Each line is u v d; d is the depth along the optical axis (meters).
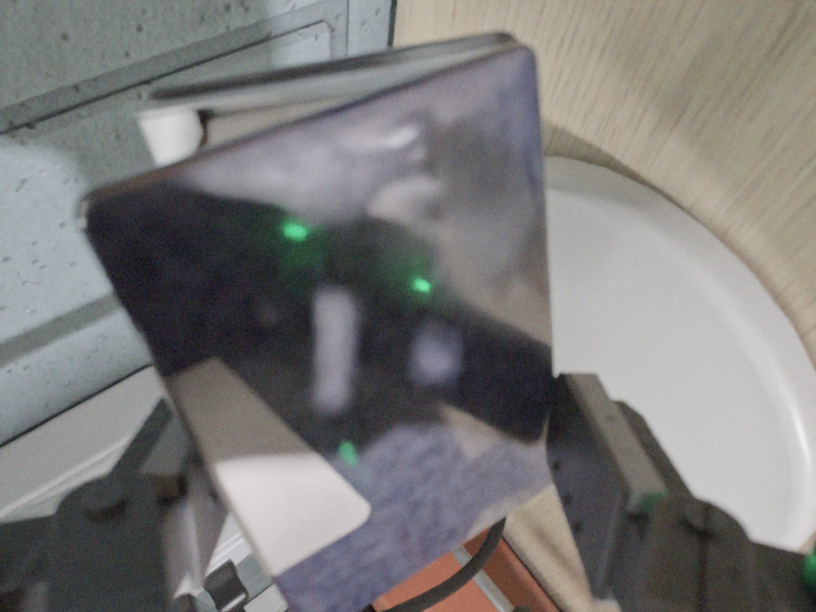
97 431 0.272
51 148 0.180
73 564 0.065
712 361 0.159
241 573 0.752
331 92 0.098
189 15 0.178
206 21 0.183
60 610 0.060
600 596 0.091
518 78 0.084
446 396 0.105
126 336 0.268
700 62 0.141
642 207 0.162
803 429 0.151
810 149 0.130
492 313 0.102
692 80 0.145
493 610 0.365
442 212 0.088
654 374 0.175
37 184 0.186
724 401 0.161
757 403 0.154
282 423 0.089
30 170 0.181
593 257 0.175
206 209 0.070
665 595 0.066
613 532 0.086
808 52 0.122
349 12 0.220
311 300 0.083
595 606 0.339
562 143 0.189
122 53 0.173
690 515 0.076
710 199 0.157
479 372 0.106
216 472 0.087
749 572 0.069
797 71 0.125
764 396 0.152
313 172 0.075
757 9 0.125
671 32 0.143
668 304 0.162
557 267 0.188
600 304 0.180
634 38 0.152
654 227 0.159
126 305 0.071
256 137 0.070
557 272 0.189
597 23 0.158
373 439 0.100
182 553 0.086
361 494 0.105
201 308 0.075
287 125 0.072
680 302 0.158
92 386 0.278
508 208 0.094
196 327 0.076
